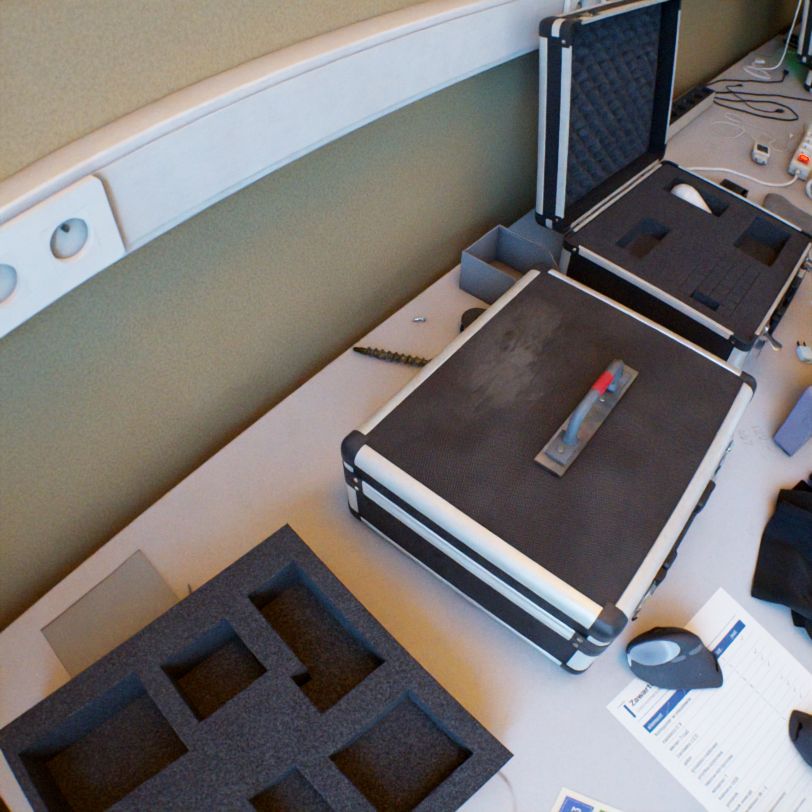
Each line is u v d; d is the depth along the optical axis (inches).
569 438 24.46
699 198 41.66
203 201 22.44
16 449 23.31
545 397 26.77
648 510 23.21
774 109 62.70
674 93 63.17
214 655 23.34
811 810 19.69
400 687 20.73
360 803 18.07
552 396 26.81
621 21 34.50
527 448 25.08
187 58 20.46
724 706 23.29
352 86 24.83
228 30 21.05
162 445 30.66
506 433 25.55
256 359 33.16
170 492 30.21
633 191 41.62
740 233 39.01
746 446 32.20
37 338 21.75
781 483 30.60
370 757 20.24
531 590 21.97
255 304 30.85
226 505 29.84
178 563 27.77
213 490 30.36
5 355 20.89
